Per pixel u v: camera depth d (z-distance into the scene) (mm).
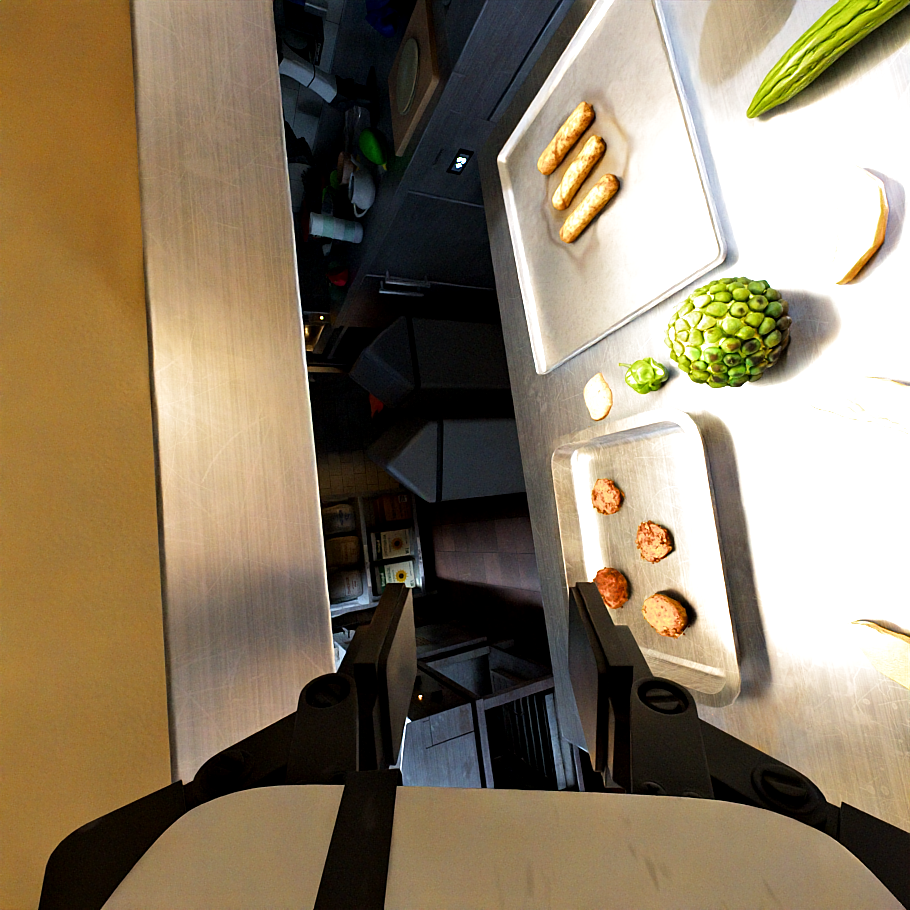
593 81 636
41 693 213
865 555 401
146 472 244
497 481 2204
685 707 93
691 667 556
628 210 597
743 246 476
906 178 362
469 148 1415
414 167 1441
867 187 372
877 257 381
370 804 65
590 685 111
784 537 459
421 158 1408
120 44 273
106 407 241
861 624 395
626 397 625
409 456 1980
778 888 54
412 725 1715
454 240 1870
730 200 485
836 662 426
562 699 790
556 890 54
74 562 226
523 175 788
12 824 202
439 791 69
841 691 424
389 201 1593
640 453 607
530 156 768
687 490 549
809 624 444
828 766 437
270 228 253
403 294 2144
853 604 411
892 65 366
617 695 101
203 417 224
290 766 82
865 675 407
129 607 232
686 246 528
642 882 54
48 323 237
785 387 449
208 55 253
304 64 1501
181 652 205
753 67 457
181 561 210
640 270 586
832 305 411
